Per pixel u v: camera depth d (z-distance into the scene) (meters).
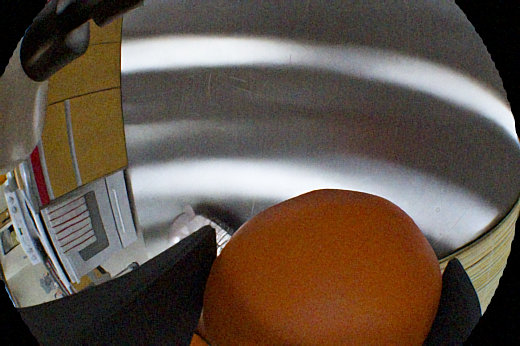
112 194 1.821
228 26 0.148
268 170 0.174
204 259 0.064
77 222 1.489
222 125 0.179
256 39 0.143
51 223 1.282
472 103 0.090
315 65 0.133
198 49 0.166
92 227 1.619
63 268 1.464
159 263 0.051
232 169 0.189
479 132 0.093
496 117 0.080
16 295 2.262
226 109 0.173
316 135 0.148
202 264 0.063
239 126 0.173
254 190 0.186
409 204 0.132
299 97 0.145
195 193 0.218
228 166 0.190
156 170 0.235
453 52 0.086
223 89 0.168
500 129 0.080
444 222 0.122
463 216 0.113
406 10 0.092
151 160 0.234
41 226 1.241
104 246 1.844
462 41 0.077
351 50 0.119
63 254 1.393
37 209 1.070
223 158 0.189
